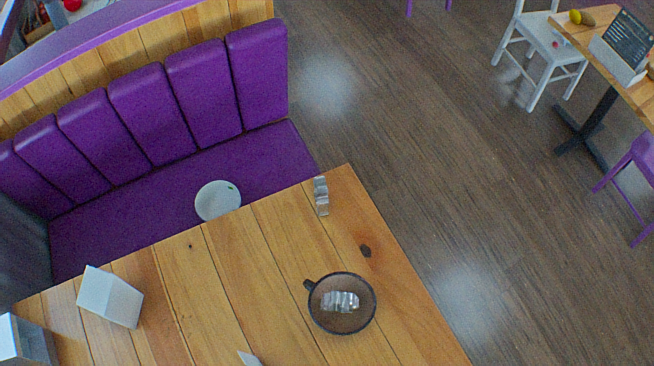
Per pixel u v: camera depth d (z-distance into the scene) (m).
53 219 1.253
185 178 1.377
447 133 2.100
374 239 0.975
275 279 0.911
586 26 1.566
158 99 1.069
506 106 2.232
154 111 1.104
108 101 0.974
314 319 0.792
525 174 1.981
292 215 1.001
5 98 0.849
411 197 1.889
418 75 2.324
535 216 1.850
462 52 2.467
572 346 1.484
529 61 2.479
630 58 1.295
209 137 1.390
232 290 0.890
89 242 1.215
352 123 2.110
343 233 0.981
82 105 0.925
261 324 0.851
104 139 1.073
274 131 1.499
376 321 0.868
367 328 0.857
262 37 1.080
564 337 1.511
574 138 2.074
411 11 2.685
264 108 1.406
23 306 0.790
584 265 1.704
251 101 1.328
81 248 1.199
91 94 0.942
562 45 1.908
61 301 0.820
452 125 2.131
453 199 1.889
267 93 1.334
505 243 1.771
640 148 1.547
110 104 0.989
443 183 1.935
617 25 1.310
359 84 2.263
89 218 1.266
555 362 1.449
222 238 0.959
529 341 1.512
